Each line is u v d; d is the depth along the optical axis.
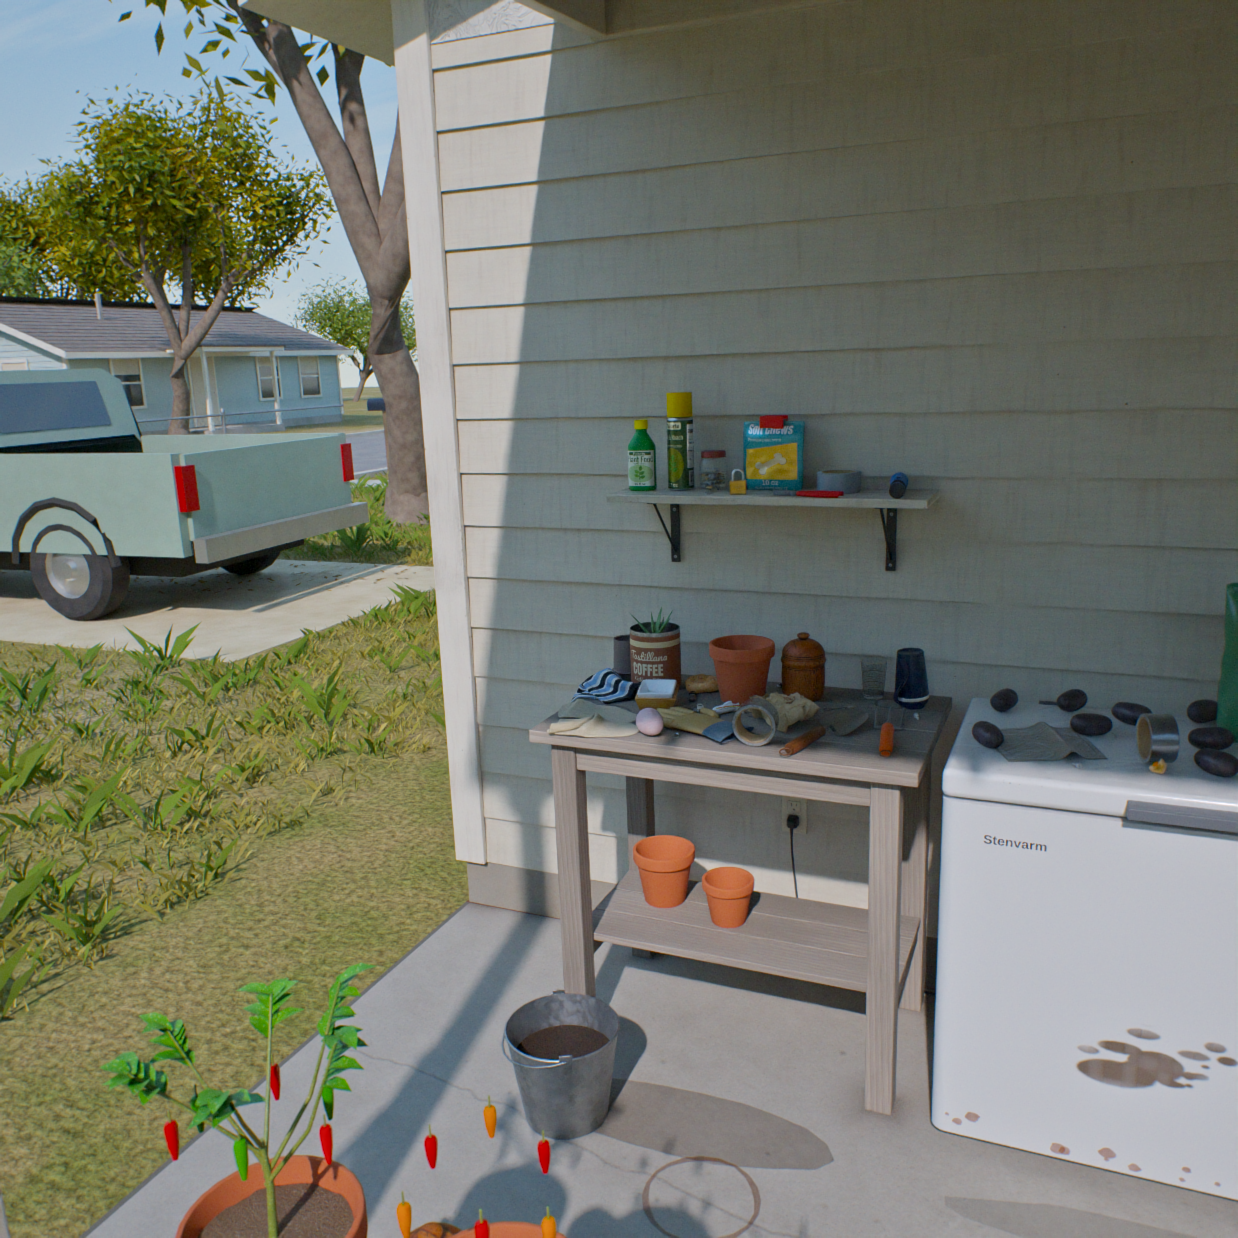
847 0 2.416
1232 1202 2.133
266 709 5.402
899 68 2.417
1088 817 2.030
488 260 2.918
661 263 2.730
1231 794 1.950
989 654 2.627
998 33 2.324
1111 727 2.250
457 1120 2.443
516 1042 2.460
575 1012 2.531
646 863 2.759
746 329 2.683
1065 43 2.278
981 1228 2.092
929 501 2.436
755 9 2.465
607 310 2.818
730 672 2.615
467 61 2.806
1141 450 2.399
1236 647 2.154
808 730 2.356
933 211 2.460
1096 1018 2.110
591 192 2.762
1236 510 2.354
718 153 2.610
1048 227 2.373
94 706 5.736
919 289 2.509
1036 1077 2.186
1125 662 2.510
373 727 5.219
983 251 2.433
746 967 2.545
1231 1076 2.033
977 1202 2.156
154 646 6.432
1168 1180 2.127
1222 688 2.195
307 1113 2.484
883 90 2.442
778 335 2.654
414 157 2.904
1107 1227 2.083
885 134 2.455
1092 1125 2.163
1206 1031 2.033
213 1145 2.391
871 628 2.731
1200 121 2.223
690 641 2.931
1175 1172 2.118
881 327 2.555
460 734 3.279
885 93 2.441
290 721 5.319
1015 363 2.463
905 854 2.700
